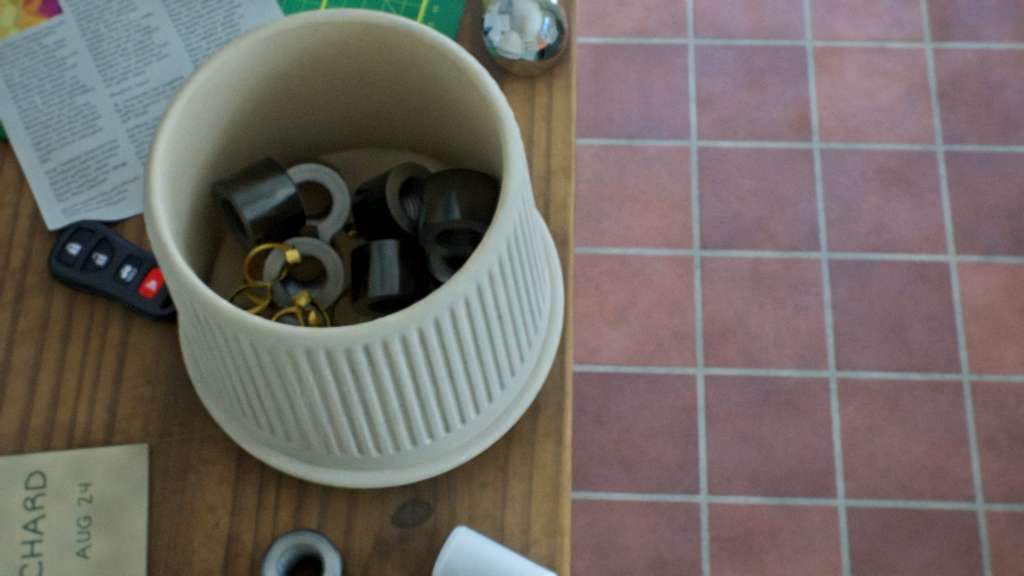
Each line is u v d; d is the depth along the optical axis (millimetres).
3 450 597
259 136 562
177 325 619
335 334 452
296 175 567
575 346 1575
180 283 463
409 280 553
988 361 1554
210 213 564
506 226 468
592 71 1728
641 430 1531
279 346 456
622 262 1617
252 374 494
